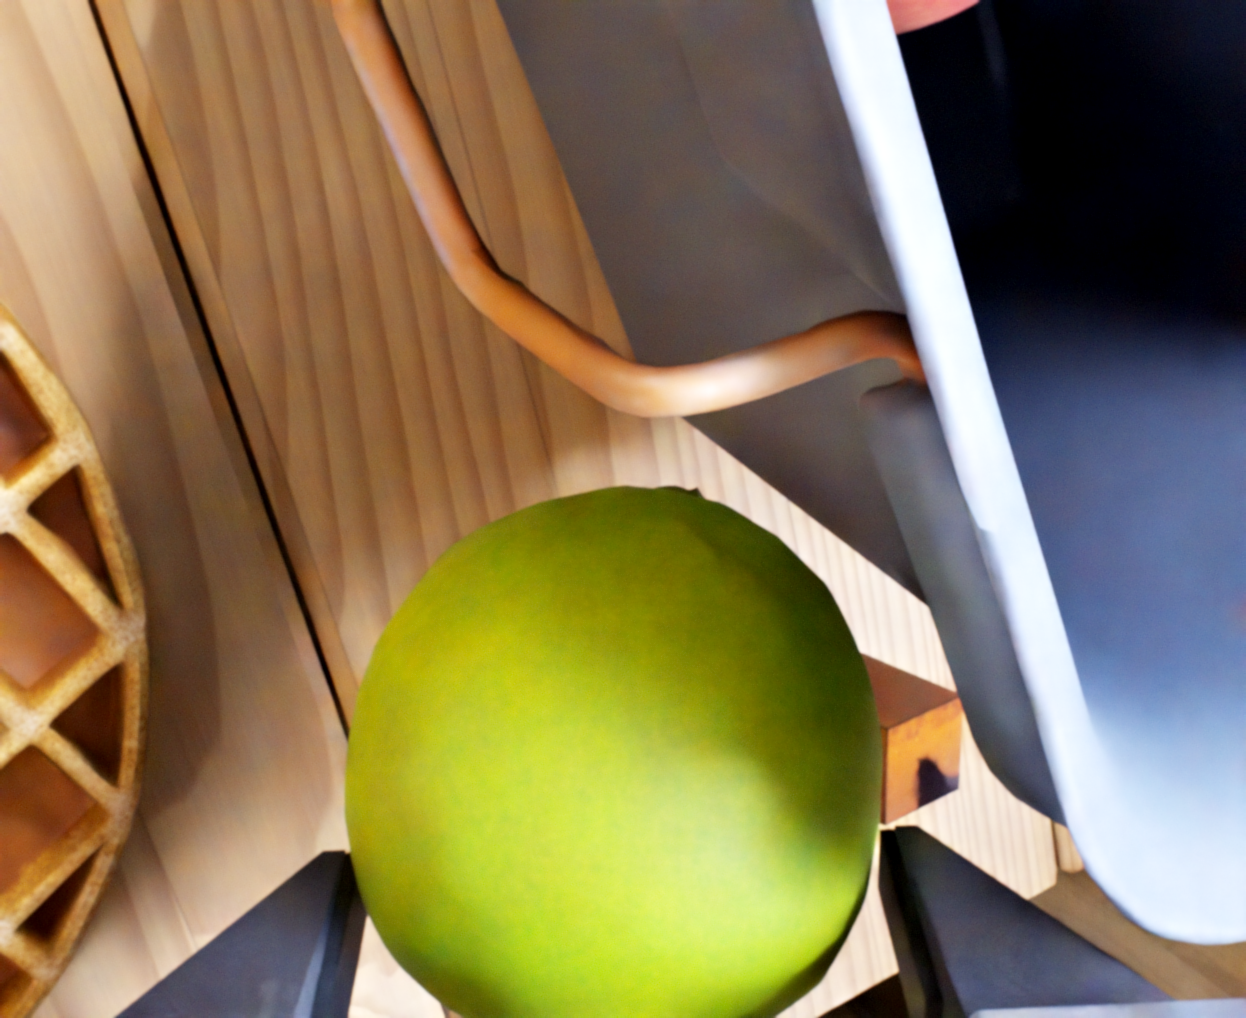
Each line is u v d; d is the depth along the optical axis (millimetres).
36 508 227
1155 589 202
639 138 216
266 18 232
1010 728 162
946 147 286
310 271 246
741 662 181
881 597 315
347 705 273
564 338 145
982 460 133
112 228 232
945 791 241
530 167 257
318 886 199
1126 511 214
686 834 175
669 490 202
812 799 182
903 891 196
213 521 251
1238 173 251
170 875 266
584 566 186
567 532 191
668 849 174
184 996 177
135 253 234
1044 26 269
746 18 158
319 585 263
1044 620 144
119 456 242
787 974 185
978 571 152
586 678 178
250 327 245
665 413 137
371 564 265
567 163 248
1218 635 193
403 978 292
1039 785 165
